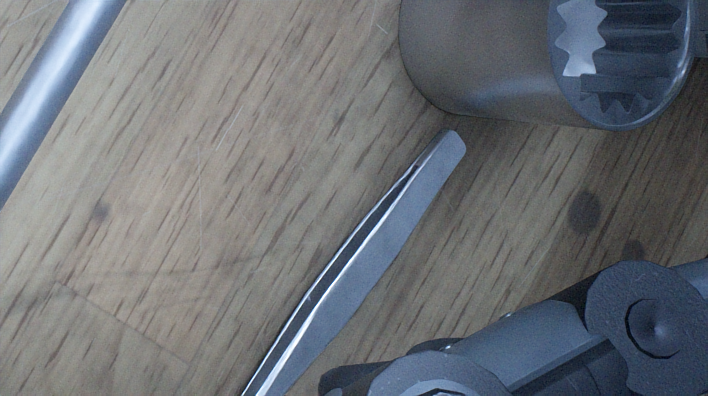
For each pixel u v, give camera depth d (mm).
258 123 280
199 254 275
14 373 256
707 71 347
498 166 315
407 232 294
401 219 293
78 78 218
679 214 346
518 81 265
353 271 286
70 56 215
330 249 292
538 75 259
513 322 157
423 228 305
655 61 274
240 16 276
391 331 302
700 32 307
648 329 154
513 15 262
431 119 304
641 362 153
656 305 156
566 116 263
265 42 280
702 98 347
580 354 151
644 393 151
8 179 211
